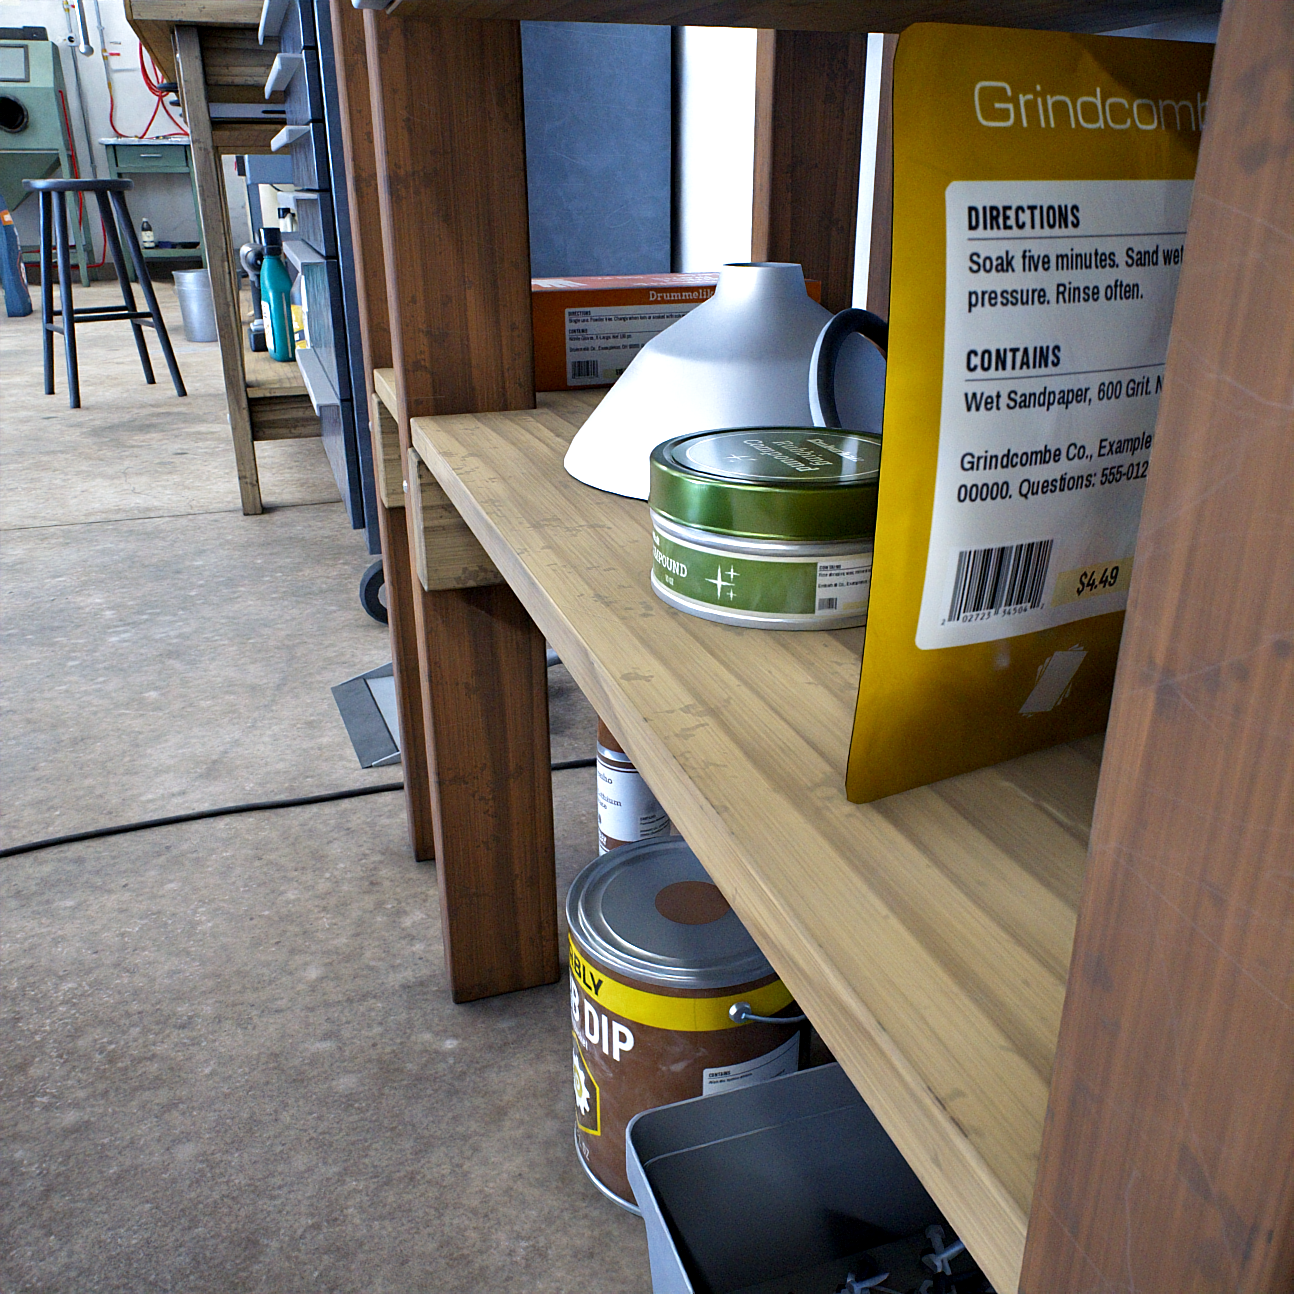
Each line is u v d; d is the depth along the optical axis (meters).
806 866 0.258
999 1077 0.197
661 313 0.847
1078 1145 0.147
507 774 0.864
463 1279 0.694
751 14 0.634
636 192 1.545
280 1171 0.770
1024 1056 0.202
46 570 1.964
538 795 0.879
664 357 0.573
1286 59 0.099
